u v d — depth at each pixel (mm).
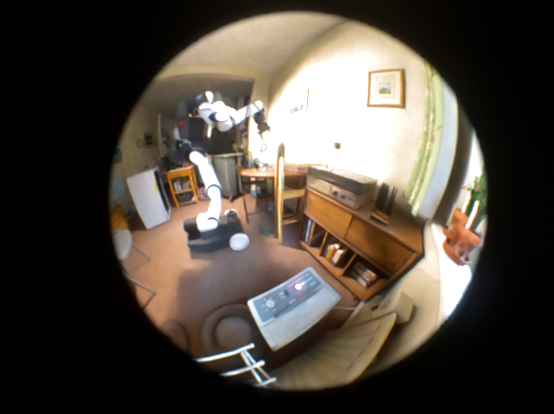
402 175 546
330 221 706
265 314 265
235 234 978
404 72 249
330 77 694
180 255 732
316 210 797
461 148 142
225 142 4470
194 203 1663
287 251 1099
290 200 1785
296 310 289
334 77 666
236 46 537
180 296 413
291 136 1417
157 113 1285
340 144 874
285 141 1560
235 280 720
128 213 609
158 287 350
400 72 265
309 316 271
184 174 1320
